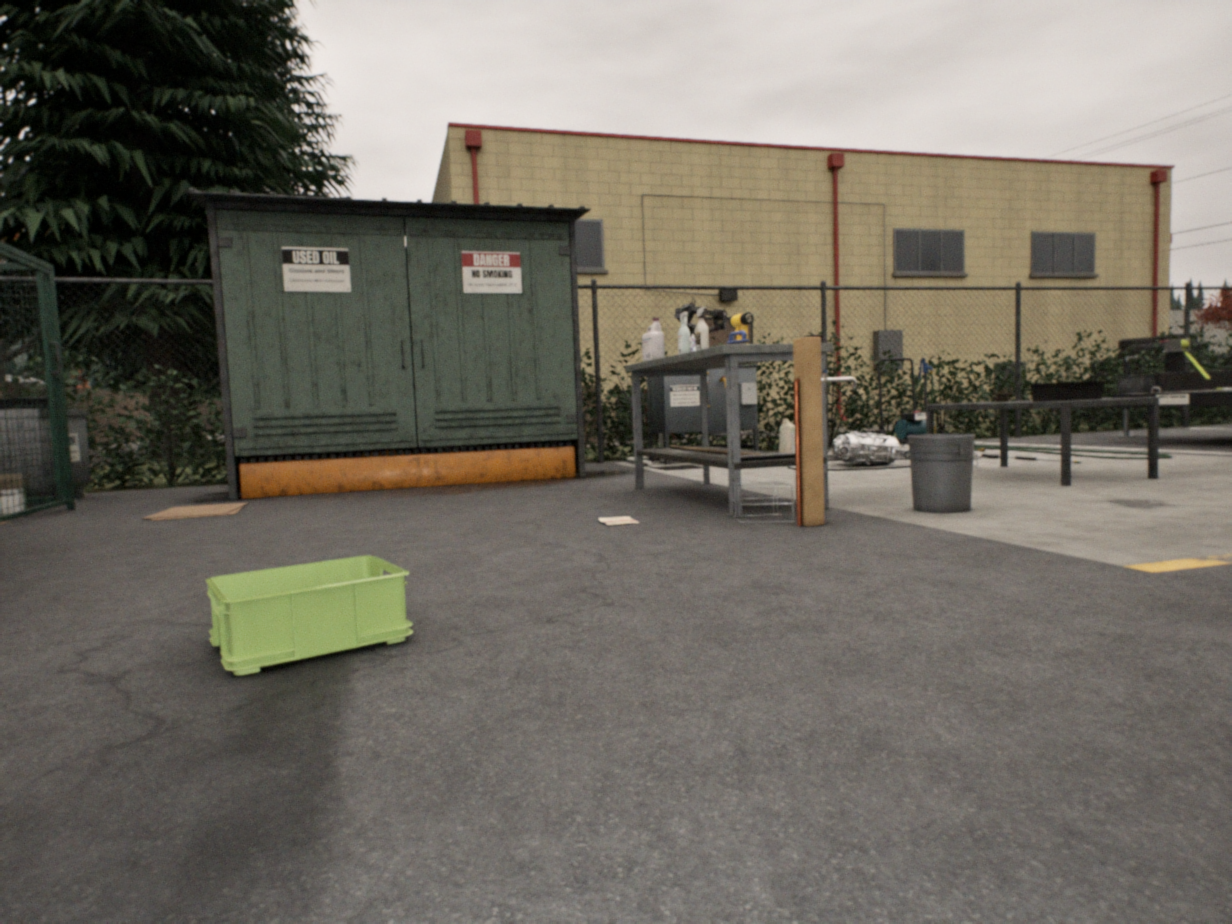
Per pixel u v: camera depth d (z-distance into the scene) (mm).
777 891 908
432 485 6120
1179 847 975
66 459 5418
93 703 1622
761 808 1091
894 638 1829
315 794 1185
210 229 5529
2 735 1478
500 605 2279
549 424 6311
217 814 1141
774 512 3960
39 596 2681
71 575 3035
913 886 910
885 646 1773
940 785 1139
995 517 3533
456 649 1873
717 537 3287
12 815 1172
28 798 1222
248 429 5669
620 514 4106
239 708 1553
